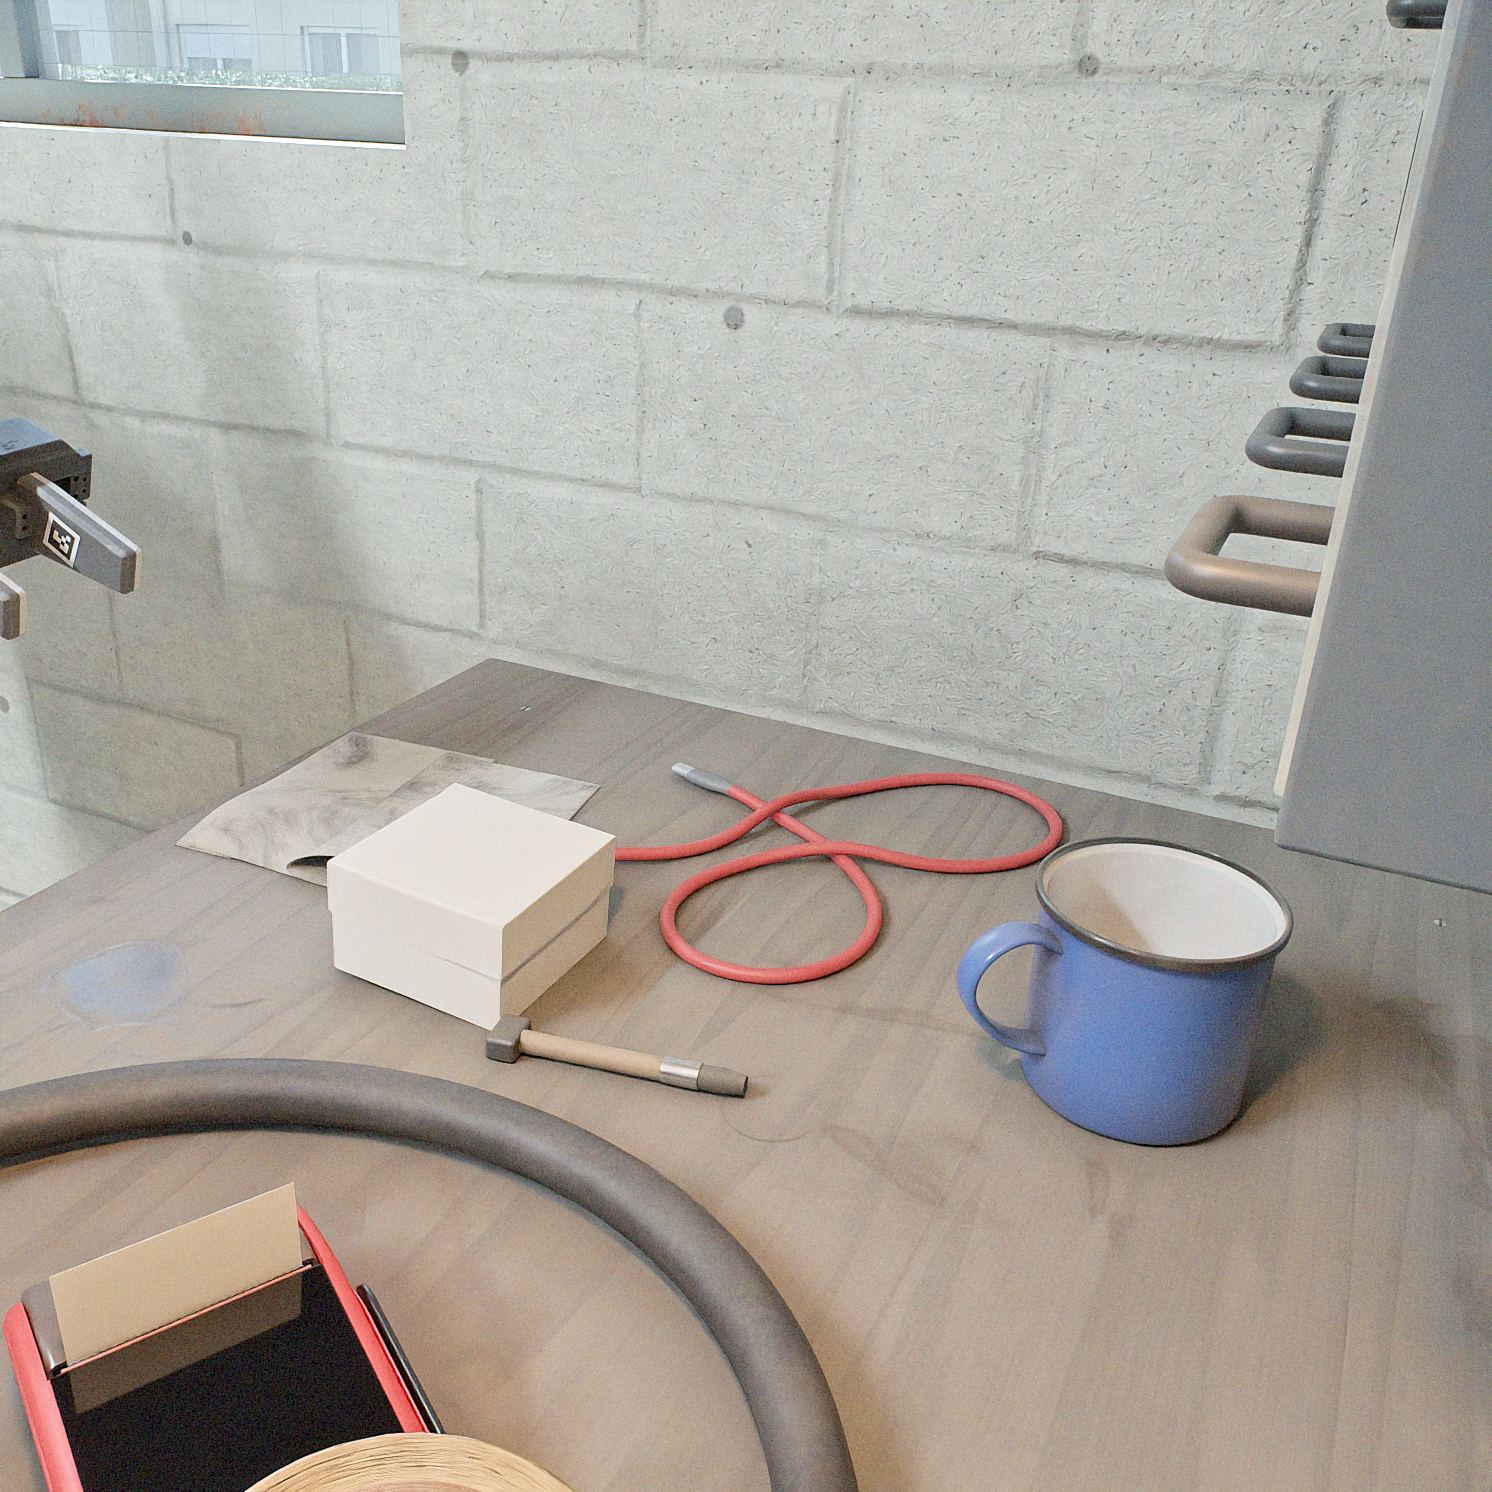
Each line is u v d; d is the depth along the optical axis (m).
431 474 0.950
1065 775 0.829
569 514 0.914
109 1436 0.315
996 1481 0.358
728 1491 0.352
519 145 0.834
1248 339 0.701
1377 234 0.661
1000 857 0.658
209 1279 0.343
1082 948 0.464
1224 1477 0.362
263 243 0.940
